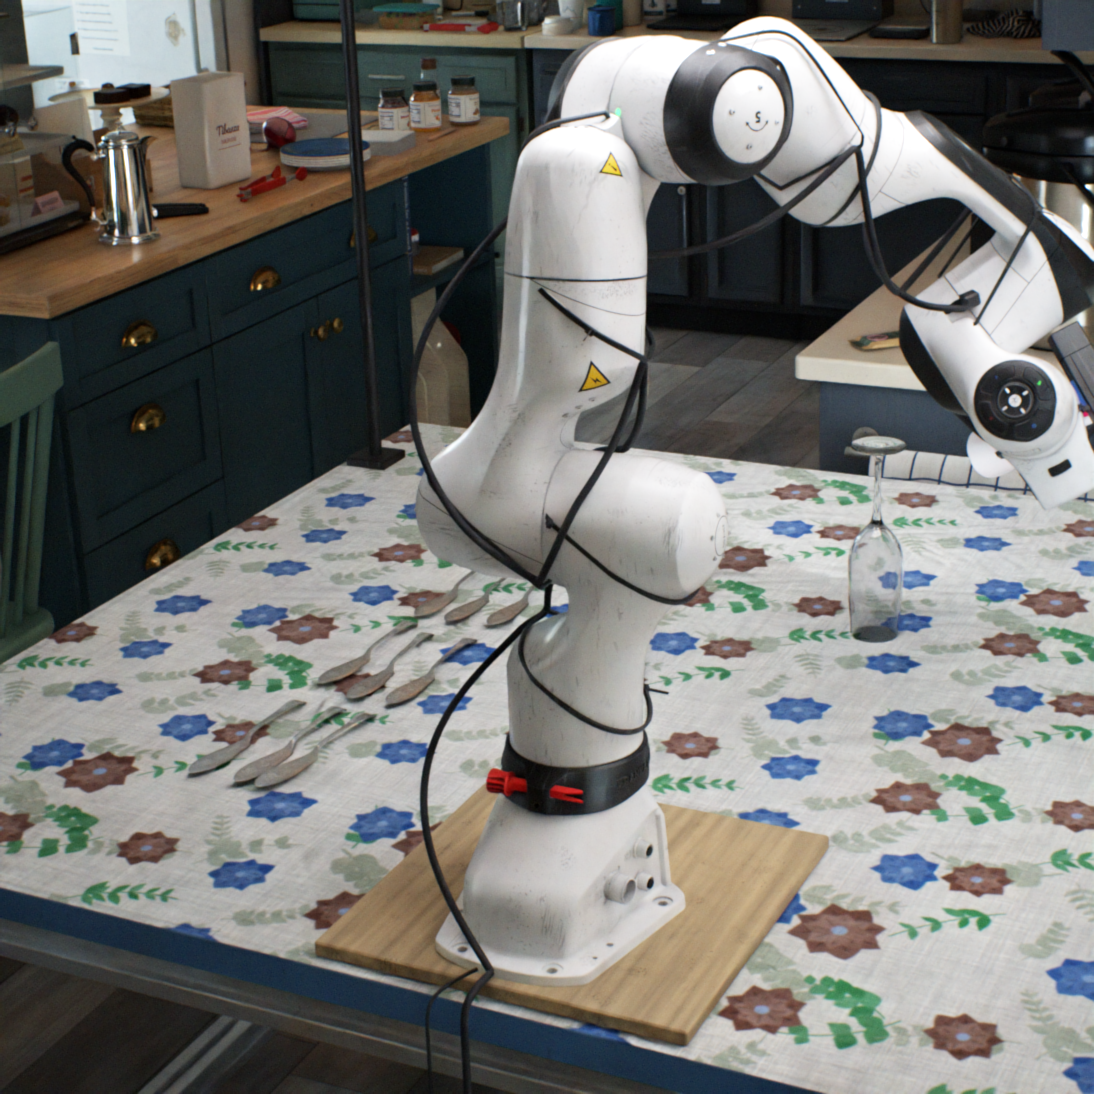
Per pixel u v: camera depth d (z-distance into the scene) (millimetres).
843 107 1678
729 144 1568
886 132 1725
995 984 1666
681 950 1702
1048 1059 1570
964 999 1648
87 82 7075
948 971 1685
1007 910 1768
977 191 1774
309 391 4466
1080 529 2584
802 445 5612
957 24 6029
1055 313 1845
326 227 4449
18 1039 3156
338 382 4571
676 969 1676
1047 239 1814
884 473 3068
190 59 6873
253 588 2499
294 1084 3025
